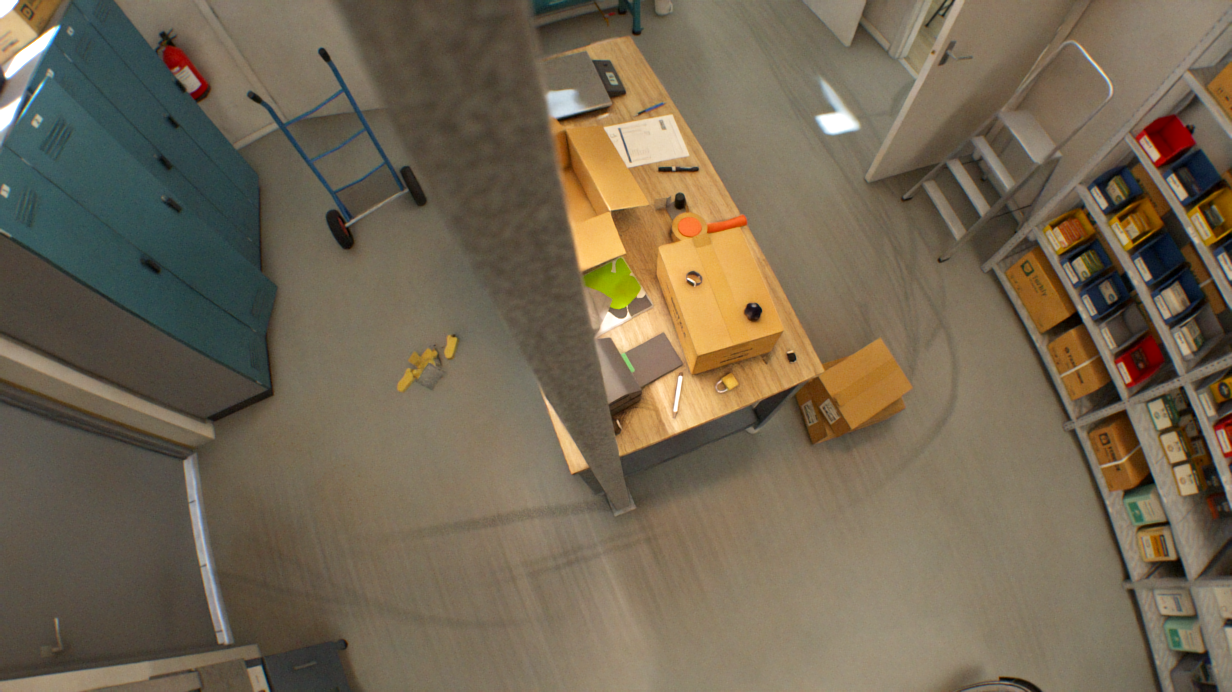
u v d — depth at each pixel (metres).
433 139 0.196
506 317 0.357
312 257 2.778
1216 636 1.463
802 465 2.366
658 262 1.609
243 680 1.340
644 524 2.297
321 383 2.528
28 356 1.265
